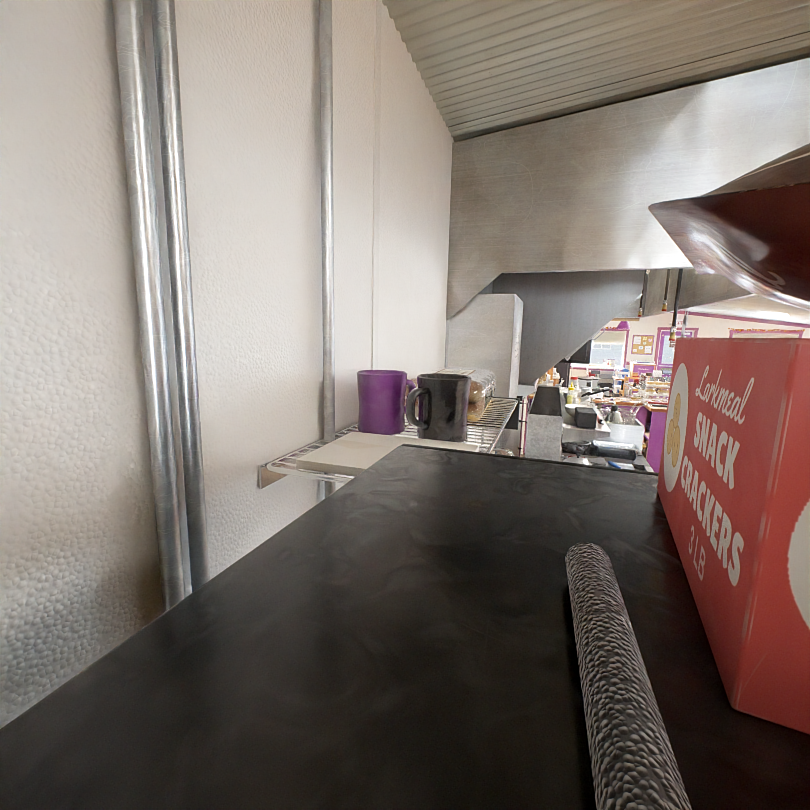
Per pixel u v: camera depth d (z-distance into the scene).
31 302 0.267
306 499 0.599
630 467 2.999
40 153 0.266
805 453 0.102
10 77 0.249
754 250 0.139
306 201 0.544
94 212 0.299
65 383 0.290
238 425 0.455
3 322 0.255
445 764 0.101
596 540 0.214
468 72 0.912
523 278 2.076
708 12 0.791
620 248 1.098
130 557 0.346
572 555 0.171
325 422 0.610
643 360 13.431
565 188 1.121
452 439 0.597
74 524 0.302
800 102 0.937
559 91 1.018
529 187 1.151
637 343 13.453
